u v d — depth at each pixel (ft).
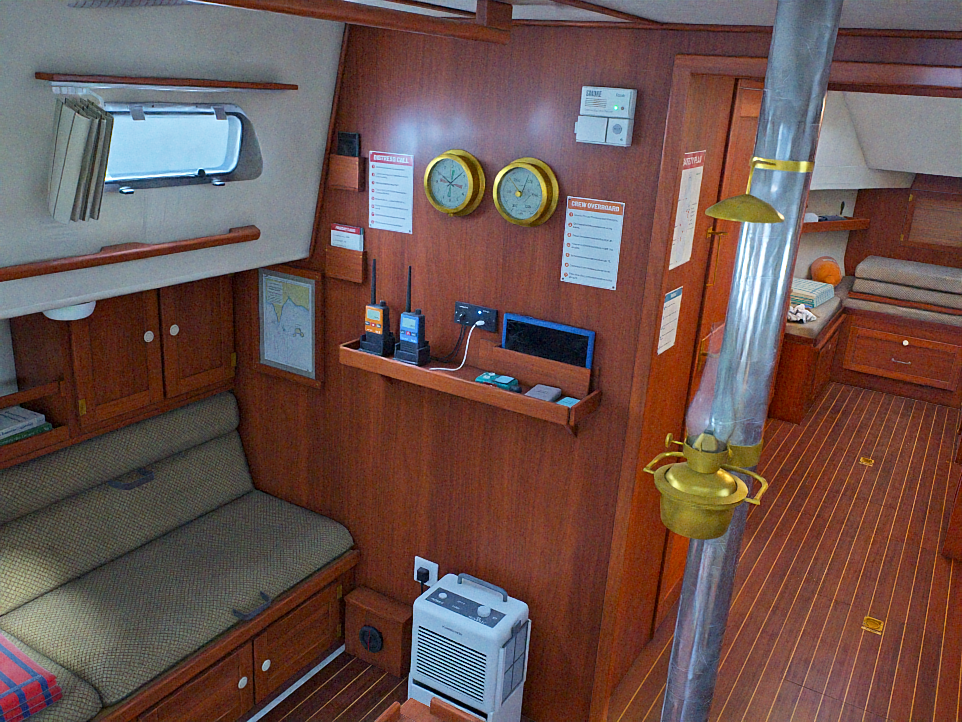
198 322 8.612
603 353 6.881
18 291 5.745
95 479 7.808
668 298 7.335
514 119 6.776
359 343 7.837
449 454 7.979
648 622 9.365
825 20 3.275
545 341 7.019
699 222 7.657
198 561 8.054
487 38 5.150
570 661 7.843
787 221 3.526
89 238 6.049
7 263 5.593
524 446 7.512
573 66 6.414
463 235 7.296
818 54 3.314
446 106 7.069
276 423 9.117
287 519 8.910
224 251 7.243
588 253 6.726
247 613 7.666
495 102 6.826
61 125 5.224
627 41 6.156
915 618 10.344
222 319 8.865
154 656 6.870
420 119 7.232
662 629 9.799
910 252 20.072
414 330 7.400
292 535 8.613
